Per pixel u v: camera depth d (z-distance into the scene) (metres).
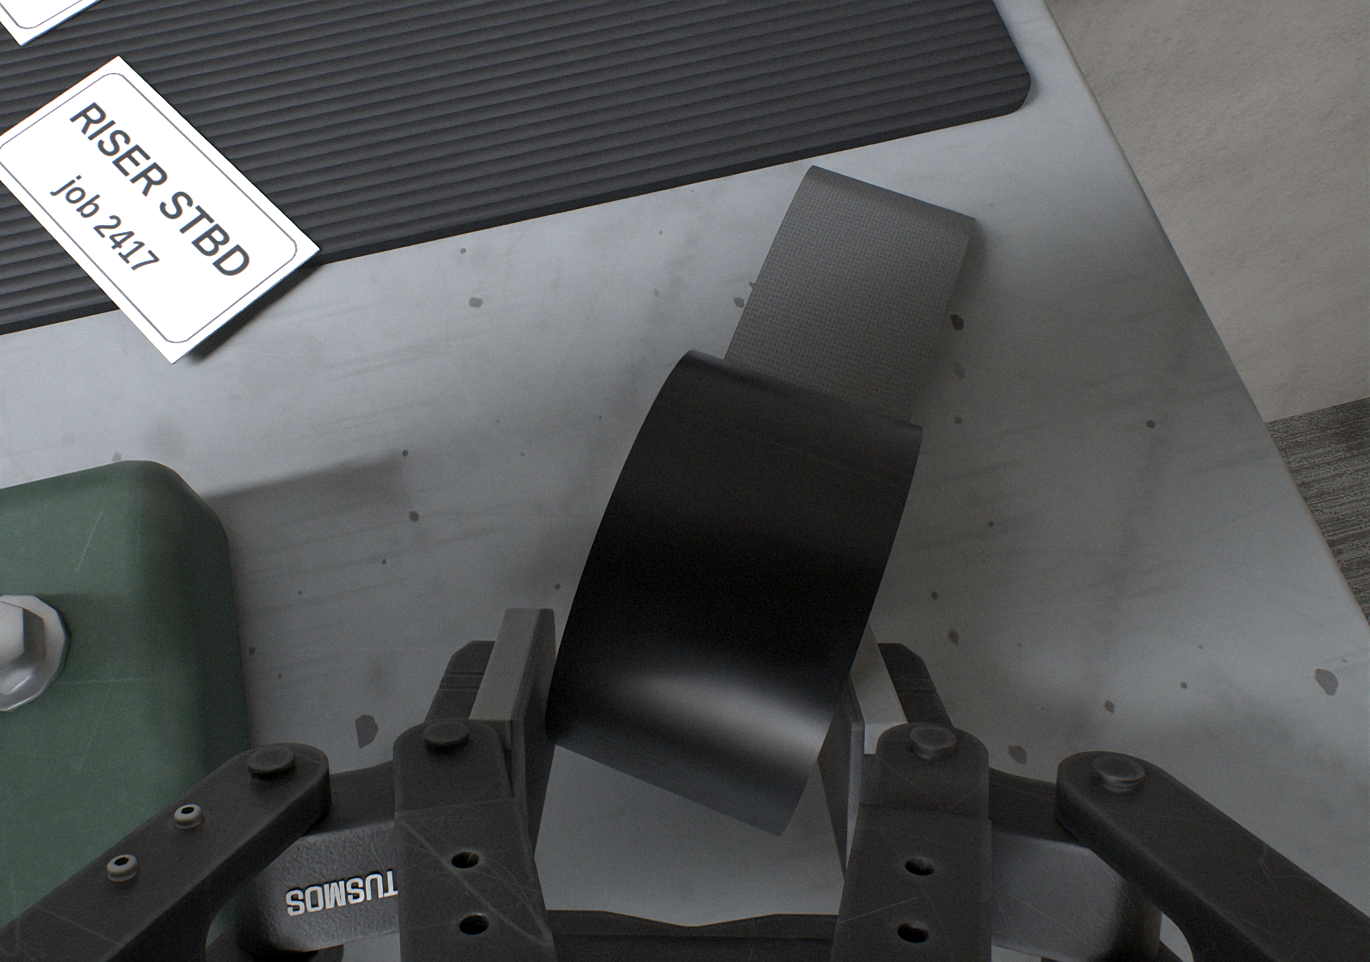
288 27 0.262
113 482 0.185
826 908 0.189
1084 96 0.254
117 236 0.240
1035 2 0.265
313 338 0.234
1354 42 0.613
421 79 0.256
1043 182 0.245
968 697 0.202
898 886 0.101
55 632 0.173
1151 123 0.636
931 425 0.223
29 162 0.248
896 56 0.255
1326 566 0.210
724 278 0.237
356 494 0.220
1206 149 0.675
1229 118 0.651
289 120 0.252
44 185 0.245
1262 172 0.716
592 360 0.231
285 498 0.220
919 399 0.225
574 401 0.227
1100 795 0.123
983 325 0.232
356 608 0.211
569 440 0.224
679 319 0.234
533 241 0.242
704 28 0.259
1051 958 0.127
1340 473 1.171
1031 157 0.248
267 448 0.225
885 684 0.150
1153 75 0.596
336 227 0.240
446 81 0.255
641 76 0.254
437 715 0.152
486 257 0.241
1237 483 0.217
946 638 0.207
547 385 0.229
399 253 0.242
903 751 0.132
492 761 0.132
